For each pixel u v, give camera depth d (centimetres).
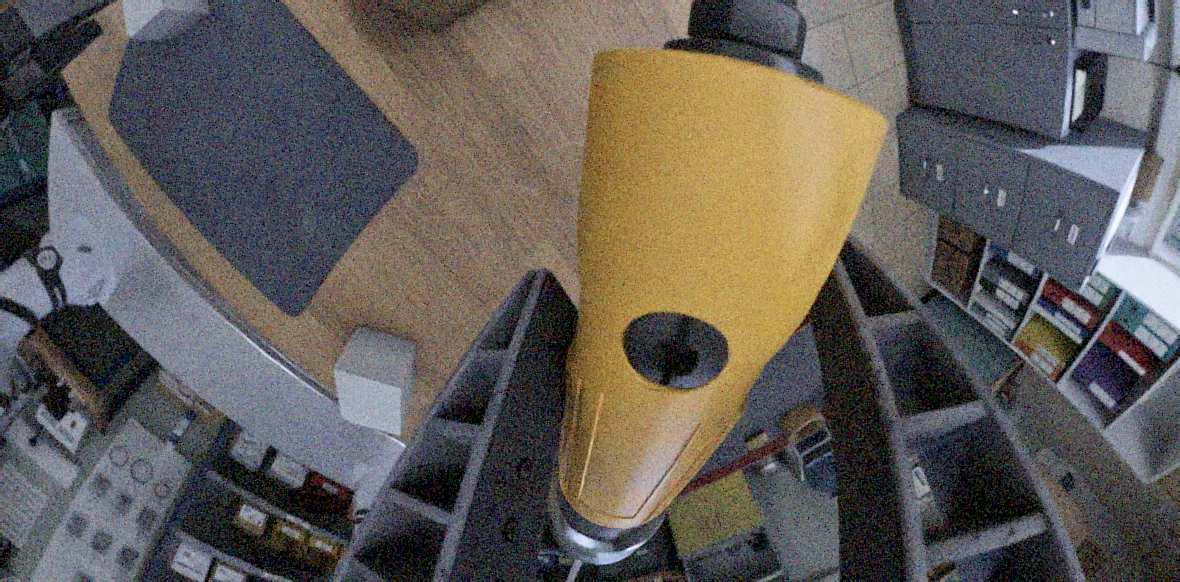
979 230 86.1
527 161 29.6
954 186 91.2
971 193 83.4
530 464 5.3
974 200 83.2
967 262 120.5
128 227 23.2
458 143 27.7
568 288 37.8
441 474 5.4
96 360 51.3
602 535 9.1
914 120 96.0
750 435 68.9
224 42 16.1
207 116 19.2
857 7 79.6
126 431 54.5
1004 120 58.6
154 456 62.5
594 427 5.7
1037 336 80.1
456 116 26.3
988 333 126.6
